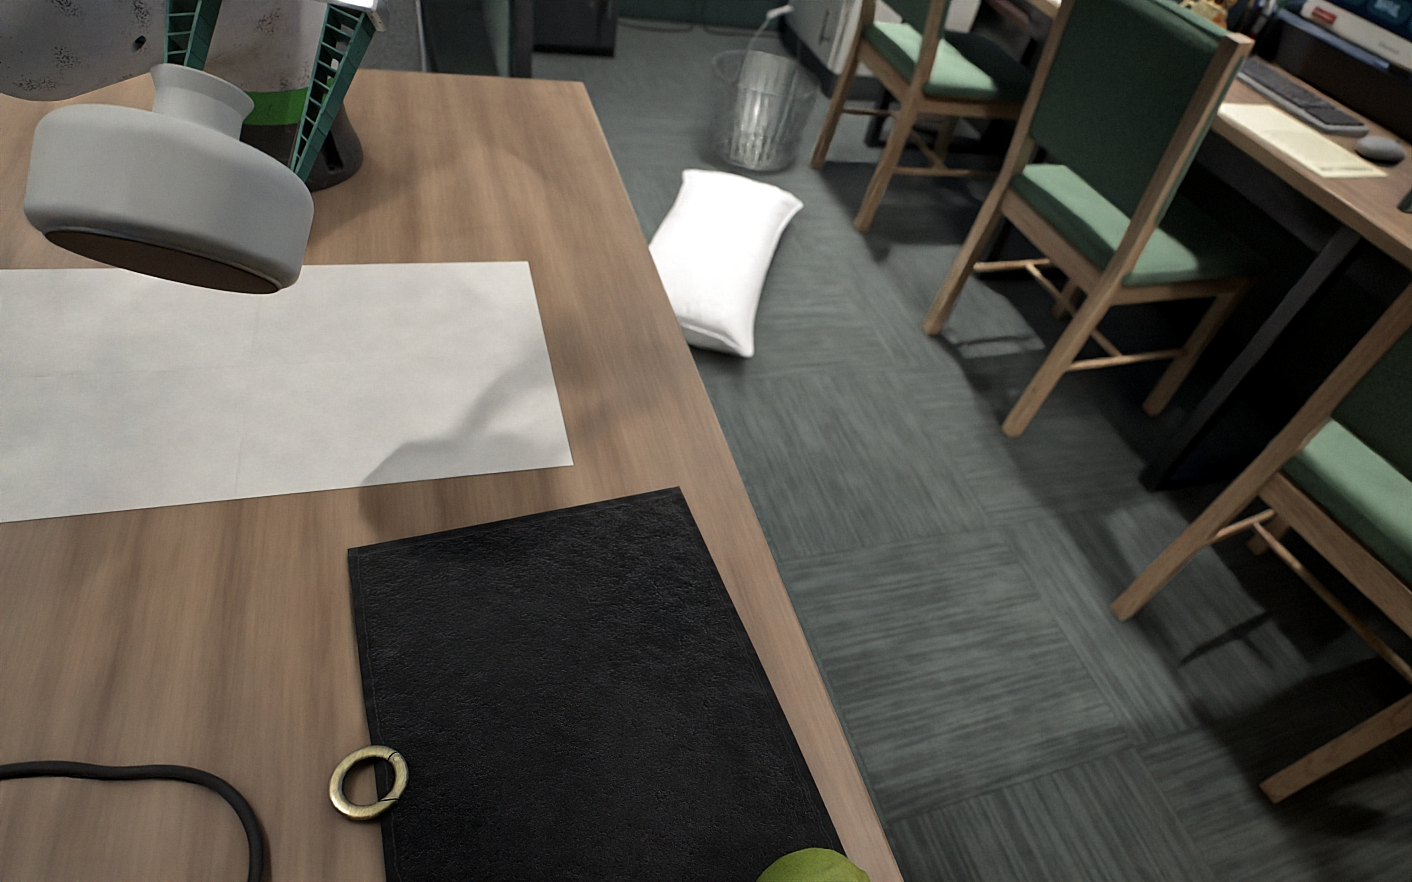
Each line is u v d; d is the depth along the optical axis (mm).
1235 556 1773
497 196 827
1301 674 1570
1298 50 1910
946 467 1783
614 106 2720
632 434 628
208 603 462
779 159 2687
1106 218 1709
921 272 2355
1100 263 1636
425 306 683
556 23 2832
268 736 418
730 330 1812
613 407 645
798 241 2335
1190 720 1440
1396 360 1082
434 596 491
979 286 2368
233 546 491
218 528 497
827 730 487
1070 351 1726
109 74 564
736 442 1703
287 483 530
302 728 425
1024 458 1860
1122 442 1980
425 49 2729
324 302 661
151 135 324
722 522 585
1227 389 1647
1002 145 3094
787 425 1773
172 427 542
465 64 2709
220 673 436
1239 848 1284
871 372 1969
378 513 529
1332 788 1400
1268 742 1441
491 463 578
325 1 429
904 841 1185
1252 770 1392
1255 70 1789
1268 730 1459
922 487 1723
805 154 2755
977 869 1177
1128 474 1897
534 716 452
